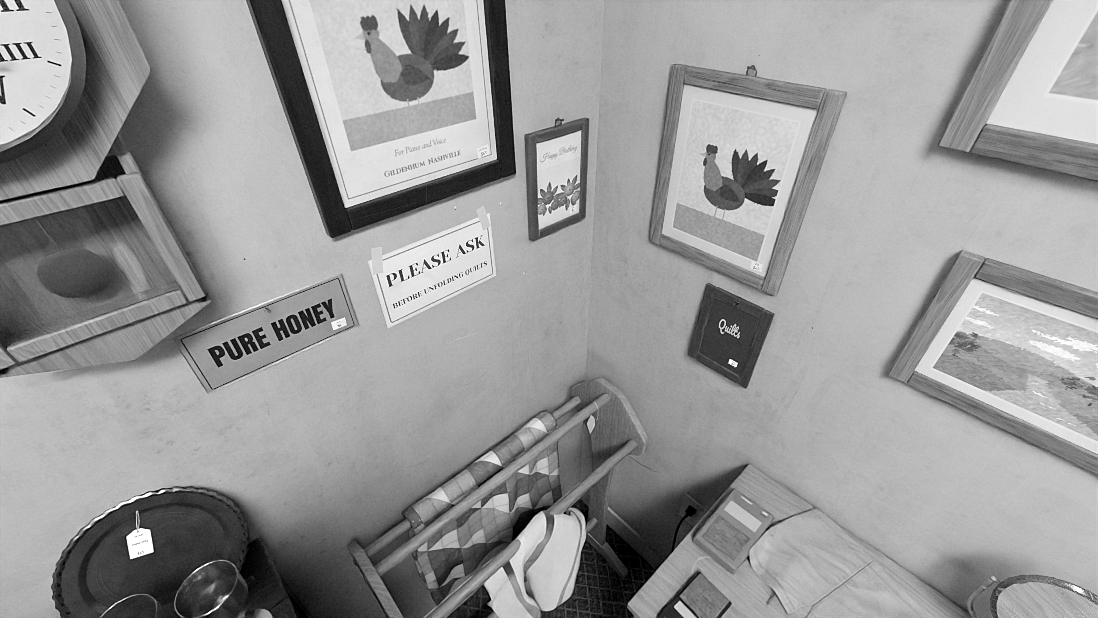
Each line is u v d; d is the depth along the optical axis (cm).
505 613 114.1
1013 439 71.9
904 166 67.6
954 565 87.5
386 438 104.0
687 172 92.6
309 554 103.8
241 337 72.3
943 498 83.7
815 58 70.0
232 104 59.3
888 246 73.3
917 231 69.7
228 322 70.1
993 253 64.4
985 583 76.3
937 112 62.5
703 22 79.5
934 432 80.1
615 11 90.6
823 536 99.2
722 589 91.5
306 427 88.4
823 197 77.3
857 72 67.0
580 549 122.5
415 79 72.6
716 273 99.0
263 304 72.5
